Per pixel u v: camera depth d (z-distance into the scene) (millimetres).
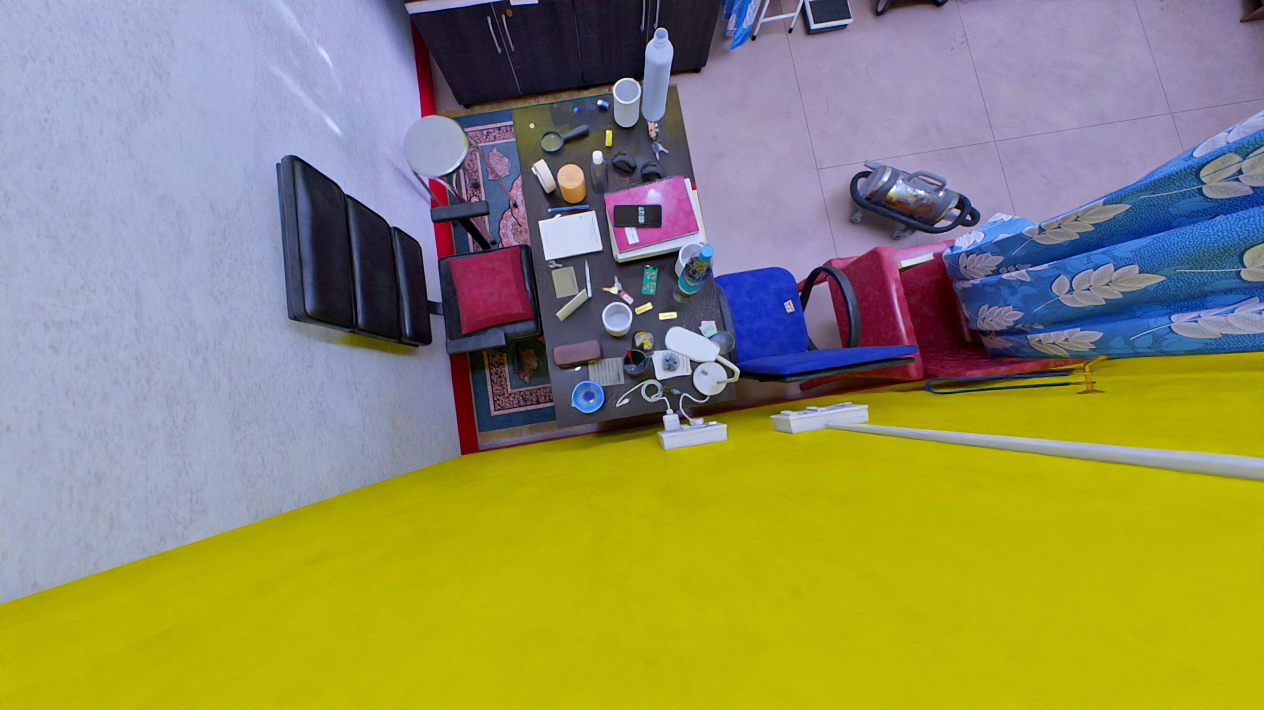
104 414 495
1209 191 544
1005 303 910
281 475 730
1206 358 787
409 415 1199
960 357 1128
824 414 675
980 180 1809
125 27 590
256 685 176
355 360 991
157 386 556
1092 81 1853
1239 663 109
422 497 638
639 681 140
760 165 1825
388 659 180
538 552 290
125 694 186
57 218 481
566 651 164
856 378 1723
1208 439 299
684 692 131
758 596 182
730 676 135
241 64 790
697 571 218
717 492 375
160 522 534
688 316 988
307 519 605
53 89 497
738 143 1837
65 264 481
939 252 1344
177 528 553
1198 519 187
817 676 129
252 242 749
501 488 600
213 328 648
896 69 1867
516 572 258
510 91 1784
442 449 1375
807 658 137
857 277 1221
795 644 146
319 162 977
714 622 168
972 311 1044
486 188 1819
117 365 516
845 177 1816
